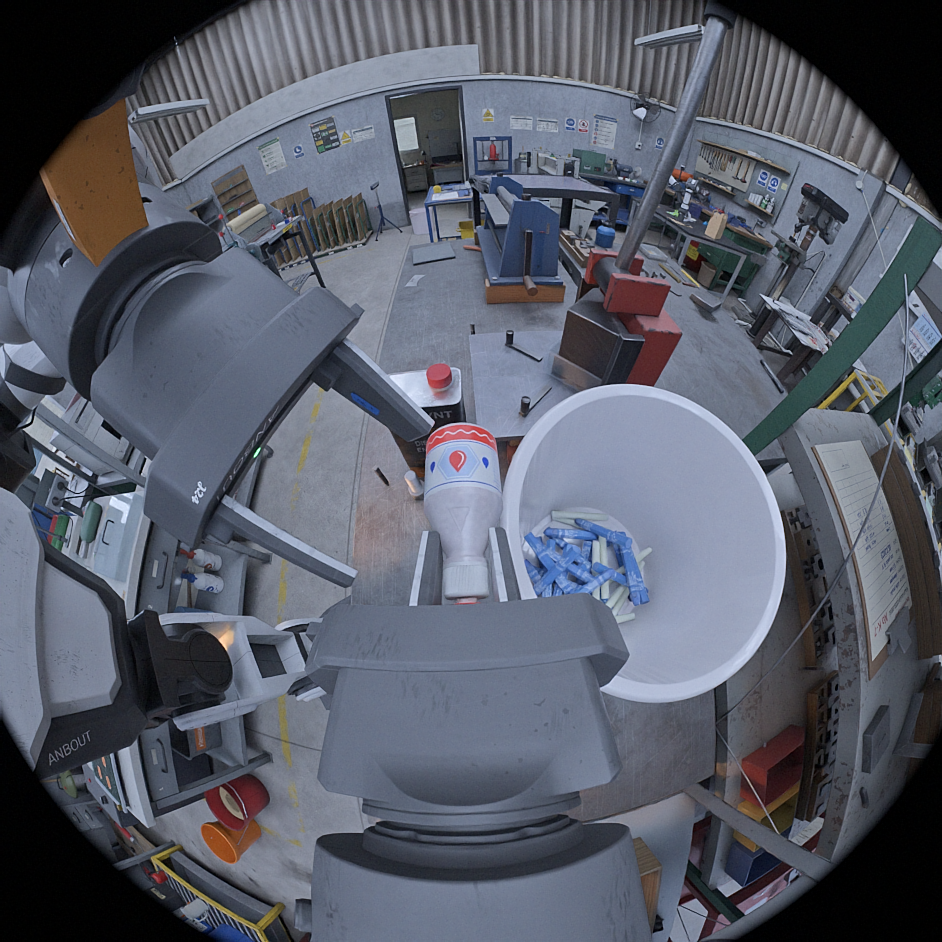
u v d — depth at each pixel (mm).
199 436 64
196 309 62
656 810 246
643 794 245
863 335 109
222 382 69
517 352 485
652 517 385
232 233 1309
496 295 734
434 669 75
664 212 1817
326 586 1245
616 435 311
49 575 71
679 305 769
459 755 53
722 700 326
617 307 294
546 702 65
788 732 228
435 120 3438
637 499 393
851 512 178
